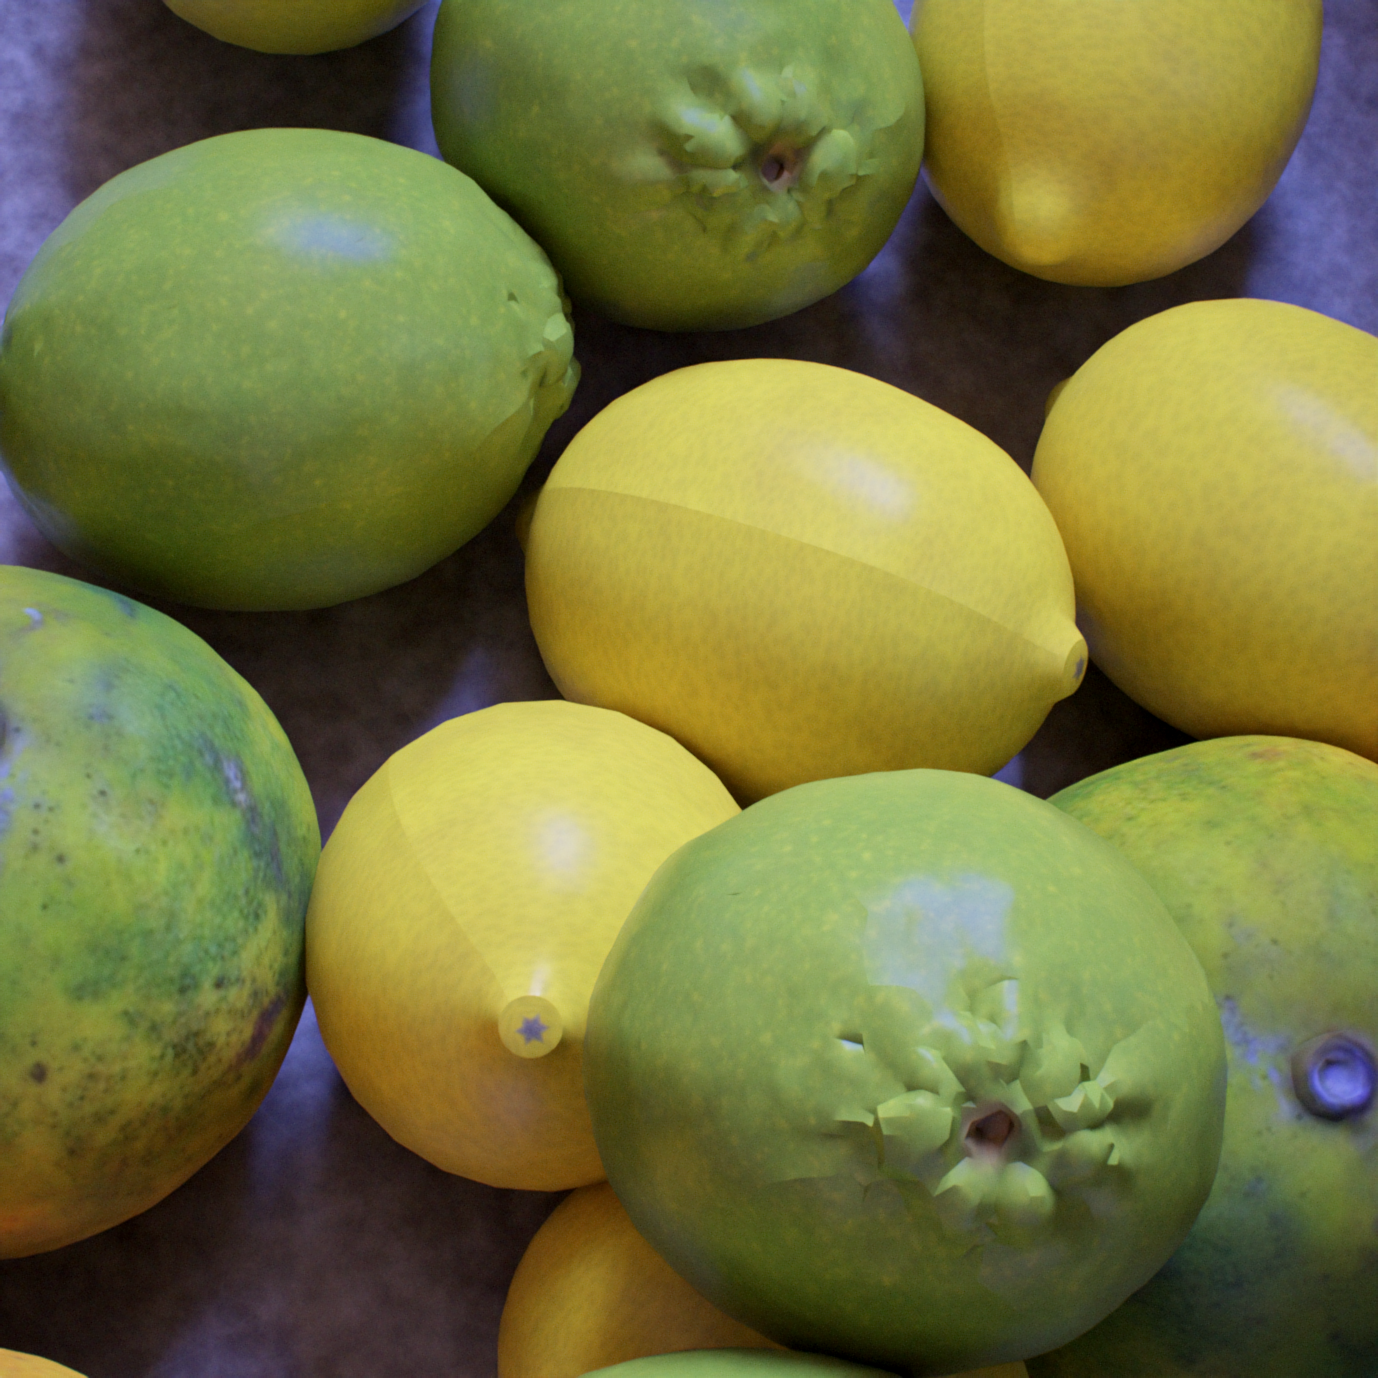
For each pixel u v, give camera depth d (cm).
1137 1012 30.1
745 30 39.5
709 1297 32.0
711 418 39.0
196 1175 40.5
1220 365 39.6
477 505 40.2
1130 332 41.1
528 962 34.7
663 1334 34.9
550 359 40.0
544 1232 37.2
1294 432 38.7
